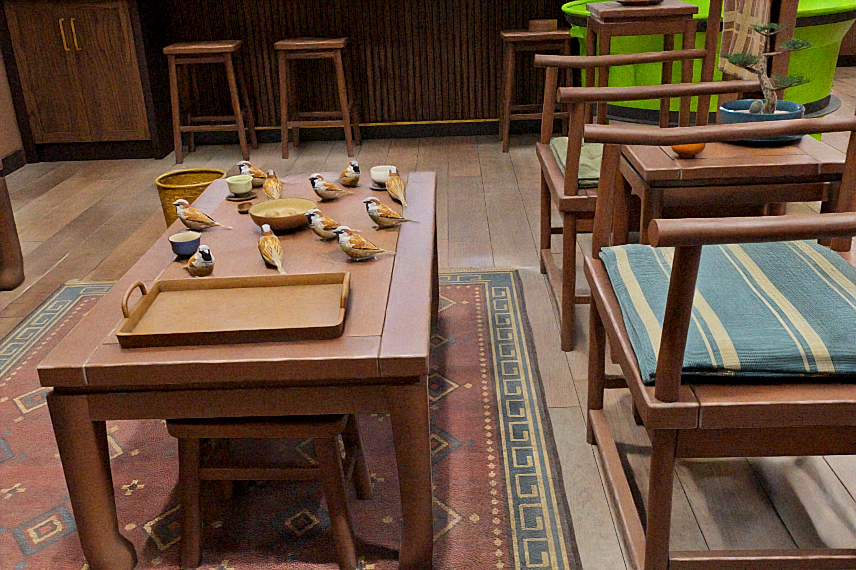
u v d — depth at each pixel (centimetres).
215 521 164.9
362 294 155.0
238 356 133.7
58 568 154.5
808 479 170.8
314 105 468.8
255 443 189.8
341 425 142.2
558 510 163.7
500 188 372.6
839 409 116.8
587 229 214.2
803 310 132.8
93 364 133.3
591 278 163.1
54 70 432.4
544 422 193.2
